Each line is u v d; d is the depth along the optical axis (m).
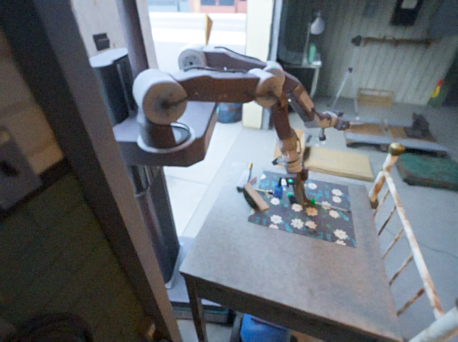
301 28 3.707
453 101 3.963
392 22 3.250
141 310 0.886
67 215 0.497
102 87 0.623
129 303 0.794
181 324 1.310
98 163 0.445
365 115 3.524
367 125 2.972
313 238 0.822
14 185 0.341
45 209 0.447
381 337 0.595
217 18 18.424
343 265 0.740
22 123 0.382
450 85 3.523
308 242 0.809
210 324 1.310
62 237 0.494
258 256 0.766
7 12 0.314
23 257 0.423
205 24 3.283
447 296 1.426
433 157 2.448
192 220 1.909
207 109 0.747
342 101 3.980
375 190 1.025
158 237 1.033
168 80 0.487
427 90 3.671
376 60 3.649
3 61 0.344
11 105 0.363
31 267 0.440
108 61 0.625
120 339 0.783
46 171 0.436
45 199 0.443
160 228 1.046
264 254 0.772
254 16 2.419
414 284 1.485
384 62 3.632
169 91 0.496
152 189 0.933
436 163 2.363
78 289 0.563
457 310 0.467
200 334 1.048
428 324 1.306
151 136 0.537
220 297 0.776
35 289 0.457
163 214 1.078
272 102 0.658
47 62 0.342
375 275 0.714
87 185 0.502
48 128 0.424
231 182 1.066
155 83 0.477
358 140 2.671
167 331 0.960
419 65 3.522
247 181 1.041
